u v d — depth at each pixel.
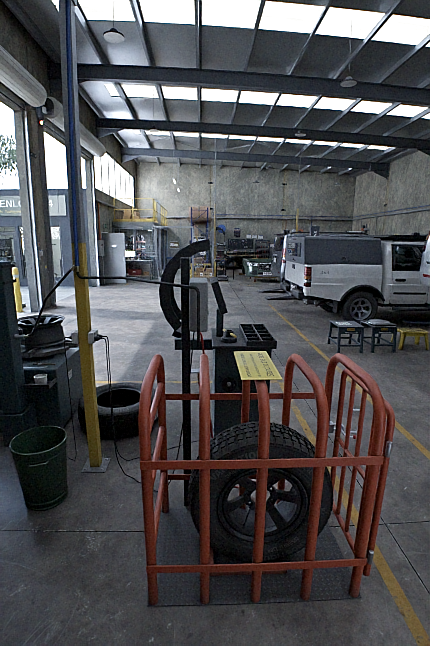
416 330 5.811
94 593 1.685
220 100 11.525
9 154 19.218
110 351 5.552
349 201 22.097
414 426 3.314
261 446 1.457
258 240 22.404
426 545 1.967
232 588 1.722
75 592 1.686
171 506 2.293
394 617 1.566
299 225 22.330
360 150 15.910
